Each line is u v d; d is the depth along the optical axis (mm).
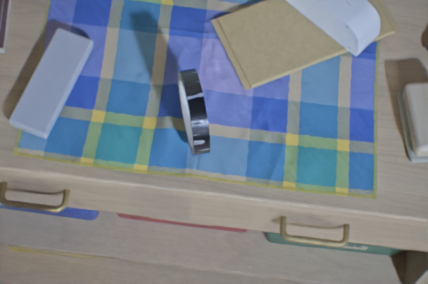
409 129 1186
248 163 1179
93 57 1233
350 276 1556
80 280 1841
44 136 1170
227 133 1195
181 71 1126
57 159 1171
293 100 1218
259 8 1265
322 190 1167
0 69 1222
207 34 1253
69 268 1850
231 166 1176
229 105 1212
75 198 1280
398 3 1288
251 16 1259
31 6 1264
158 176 1168
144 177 1167
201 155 1178
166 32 1254
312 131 1201
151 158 1175
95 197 1265
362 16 1203
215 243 1571
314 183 1171
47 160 1171
